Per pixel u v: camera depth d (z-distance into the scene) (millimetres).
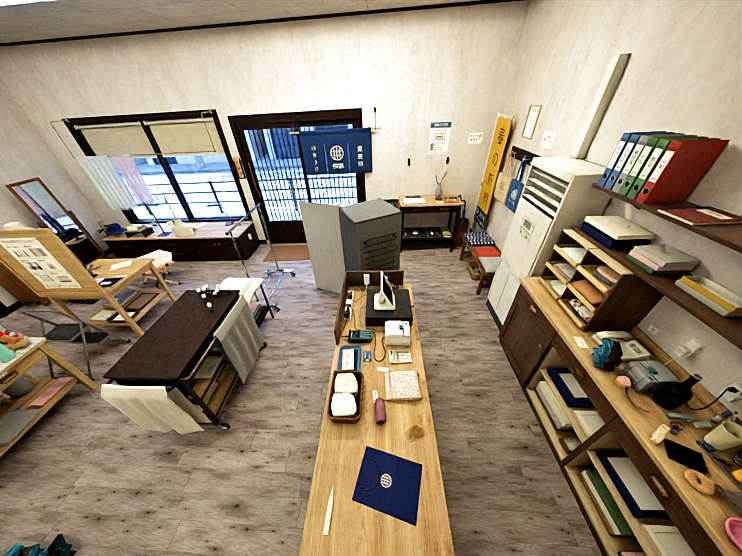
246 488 1864
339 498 1097
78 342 2810
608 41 1888
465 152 3824
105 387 1671
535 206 2309
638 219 1679
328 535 1006
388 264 2870
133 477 1956
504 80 3289
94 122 3853
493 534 1607
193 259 4608
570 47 2263
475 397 2319
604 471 1519
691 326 1397
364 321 1939
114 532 1707
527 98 2926
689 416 1251
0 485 1959
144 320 3390
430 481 1128
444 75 3291
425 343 2841
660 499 1162
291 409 2319
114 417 2344
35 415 2217
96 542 1672
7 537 1715
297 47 3204
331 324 3152
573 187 1823
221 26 3115
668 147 1286
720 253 1276
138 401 1721
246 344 2410
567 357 1736
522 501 1726
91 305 3711
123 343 3077
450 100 3448
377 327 1882
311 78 3385
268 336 3047
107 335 2872
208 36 3187
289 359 2763
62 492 1902
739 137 1205
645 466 1227
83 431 2257
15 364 2032
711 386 1315
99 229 4832
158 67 3404
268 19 3055
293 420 2239
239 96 3551
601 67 1949
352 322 1937
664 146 1304
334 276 3397
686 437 1212
